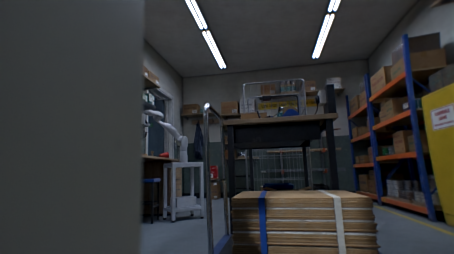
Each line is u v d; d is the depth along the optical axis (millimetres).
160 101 5545
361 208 1077
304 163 3119
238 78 6039
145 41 4538
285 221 1126
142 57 255
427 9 3650
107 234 189
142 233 2492
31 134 135
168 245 2034
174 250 1895
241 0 3568
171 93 5556
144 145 4275
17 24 135
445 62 3094
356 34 4574
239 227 1148
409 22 4009
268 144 2035
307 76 5760
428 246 1948
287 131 1753
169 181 3535
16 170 128
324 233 1086
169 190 3518
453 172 2545
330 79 5392
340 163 5400
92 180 176
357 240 1065
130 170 222
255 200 1154
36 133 138
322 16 4003
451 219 2660
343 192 1328
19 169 129
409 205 3186
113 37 210
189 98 6191
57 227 148
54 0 157
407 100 3566
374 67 5265
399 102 3583
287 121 1719
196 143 5823
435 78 2783
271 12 3855
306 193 1316
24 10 139
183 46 4779
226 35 4444
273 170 5409
